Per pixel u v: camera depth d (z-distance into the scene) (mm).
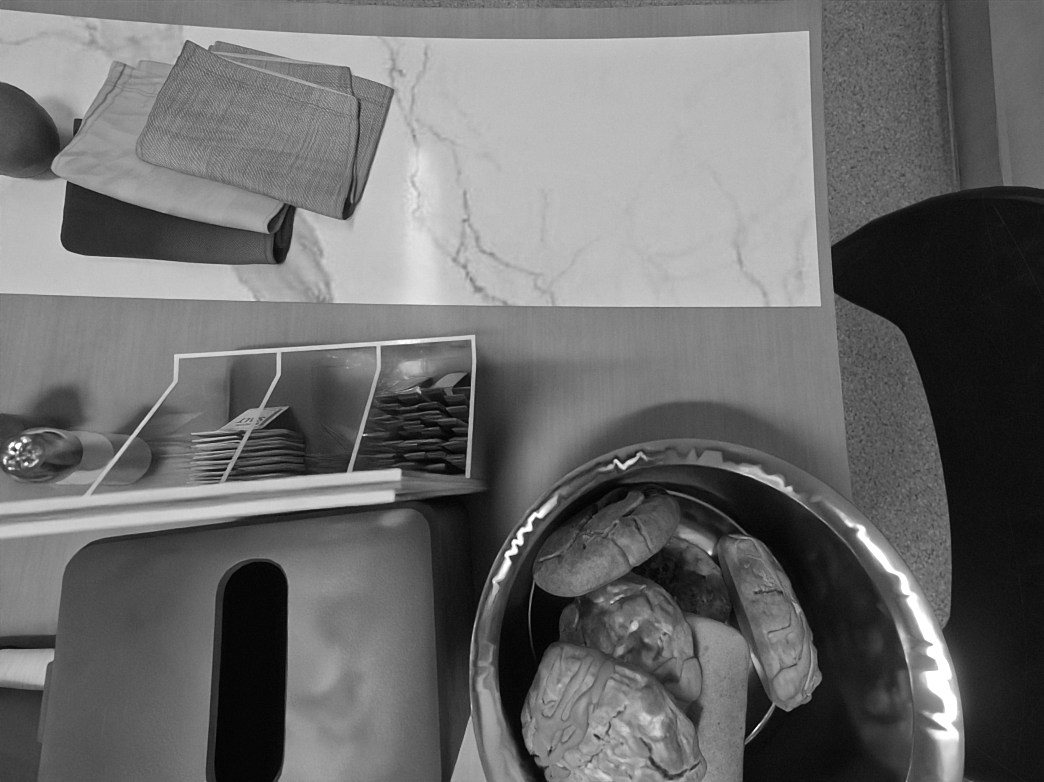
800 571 386
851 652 351
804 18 516
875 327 1220
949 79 1316
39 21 523
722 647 339
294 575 290
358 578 290
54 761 278
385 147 500
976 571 504
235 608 426
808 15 516
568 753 291
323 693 280
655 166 493
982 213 471
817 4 518
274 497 150
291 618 287
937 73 1323
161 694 282
